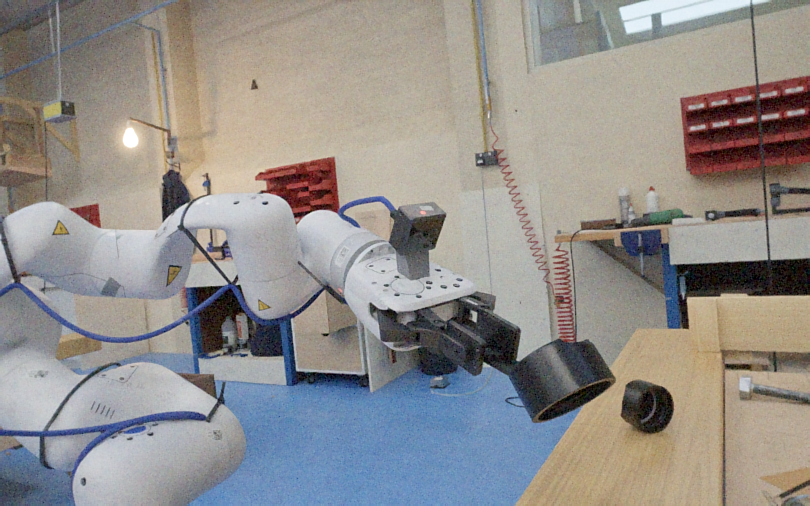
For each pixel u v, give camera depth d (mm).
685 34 3022
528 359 379
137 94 5715
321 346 3507
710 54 2946
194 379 2361
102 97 6007
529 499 601
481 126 3607
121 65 5810
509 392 3058
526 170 3484
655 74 3084
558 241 2716
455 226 3750
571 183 3354
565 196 3378
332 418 2902
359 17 4340
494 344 458
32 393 554
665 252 2505
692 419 781
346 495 2013
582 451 711
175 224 563
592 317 3351
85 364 4844
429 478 2088
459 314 492
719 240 2376
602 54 3240
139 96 5702
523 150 3484
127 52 5747
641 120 3137
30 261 572
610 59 3193
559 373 365
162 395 616
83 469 486
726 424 823
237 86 5022
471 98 3627
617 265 3259
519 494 1897
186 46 5187
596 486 615
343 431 2690
